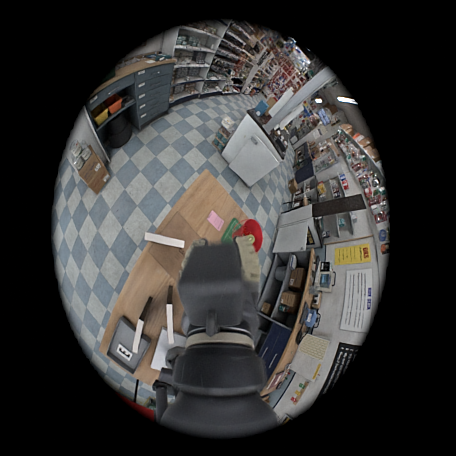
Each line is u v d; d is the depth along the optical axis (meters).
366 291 0.407
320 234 1.486
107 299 0.693
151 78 0.577
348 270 0.833
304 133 3.406
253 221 0.611
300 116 3.780
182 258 0.526
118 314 0.313
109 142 0.792
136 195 1.053
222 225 0.663
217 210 0.661
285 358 0.731
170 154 1.317
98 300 0.613
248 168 1.502
